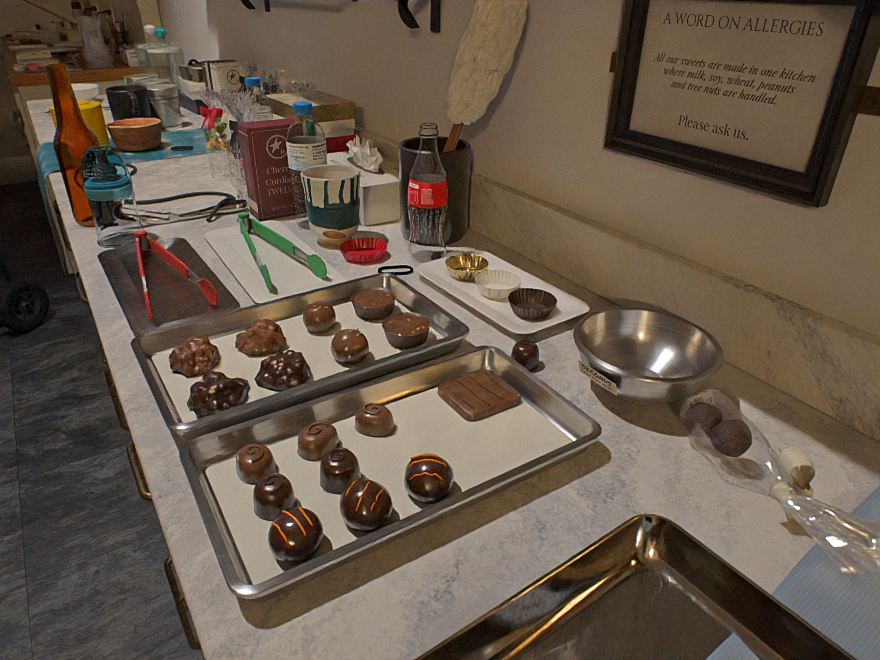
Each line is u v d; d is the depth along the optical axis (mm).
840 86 461
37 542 1506
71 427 1896
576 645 339
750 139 541
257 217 941
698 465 475
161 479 453
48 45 3138
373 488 404
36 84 2246
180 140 1396
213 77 1551
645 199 661
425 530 415
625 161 670
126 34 2839
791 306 540
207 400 508
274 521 383
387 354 602
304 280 746
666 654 335
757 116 531
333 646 341
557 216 753
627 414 531
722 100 554
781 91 508
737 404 545
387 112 1081
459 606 365
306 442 463
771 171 528
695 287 611
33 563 1451
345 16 1118
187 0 1992
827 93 479
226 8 1678
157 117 1478
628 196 680
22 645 1270
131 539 1521
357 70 1134
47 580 1410
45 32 3108
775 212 544
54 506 1610
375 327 648
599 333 591
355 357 578
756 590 337
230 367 578
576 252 742
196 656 1259
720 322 597
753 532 417
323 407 503
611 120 651
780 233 546
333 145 1084
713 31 543
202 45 1979
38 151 1329
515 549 402
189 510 427
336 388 545
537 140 779
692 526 421
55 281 2806
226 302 691
